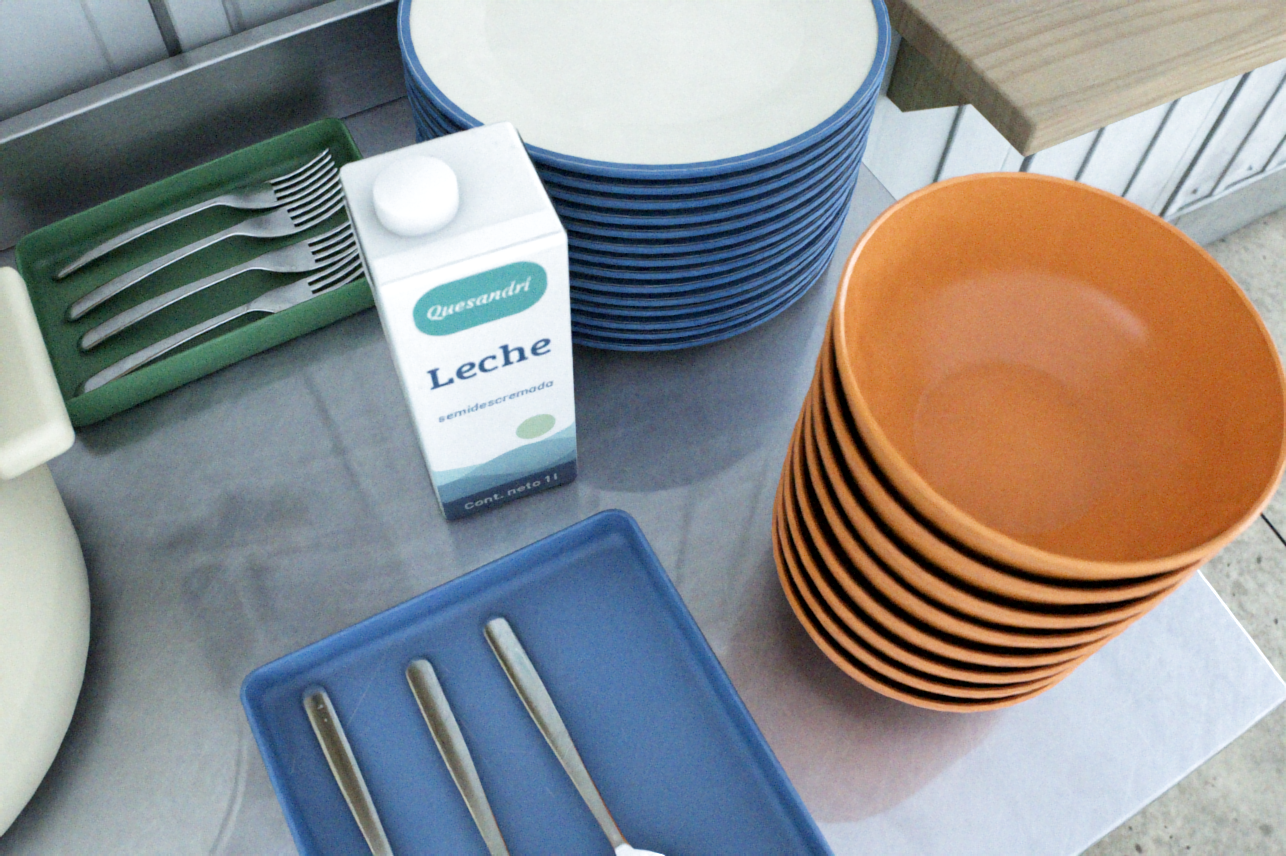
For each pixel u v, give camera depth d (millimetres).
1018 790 456
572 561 508
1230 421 341
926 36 685
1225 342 348
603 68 495
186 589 498
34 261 593
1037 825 448
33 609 390
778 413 558
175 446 539
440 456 463
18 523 386
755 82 492
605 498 530
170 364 537
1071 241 379
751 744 456
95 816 438
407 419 551
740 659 488
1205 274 352
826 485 399
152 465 533
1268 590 1477
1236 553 1508
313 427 547
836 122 463
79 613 449
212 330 575
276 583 501
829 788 457
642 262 494
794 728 471
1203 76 681
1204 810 1306
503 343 412
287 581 502
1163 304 368
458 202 378
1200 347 358
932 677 440
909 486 303
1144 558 319
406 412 553
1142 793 455
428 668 474
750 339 583
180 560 505
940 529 317
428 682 470
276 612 493
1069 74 655
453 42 496
